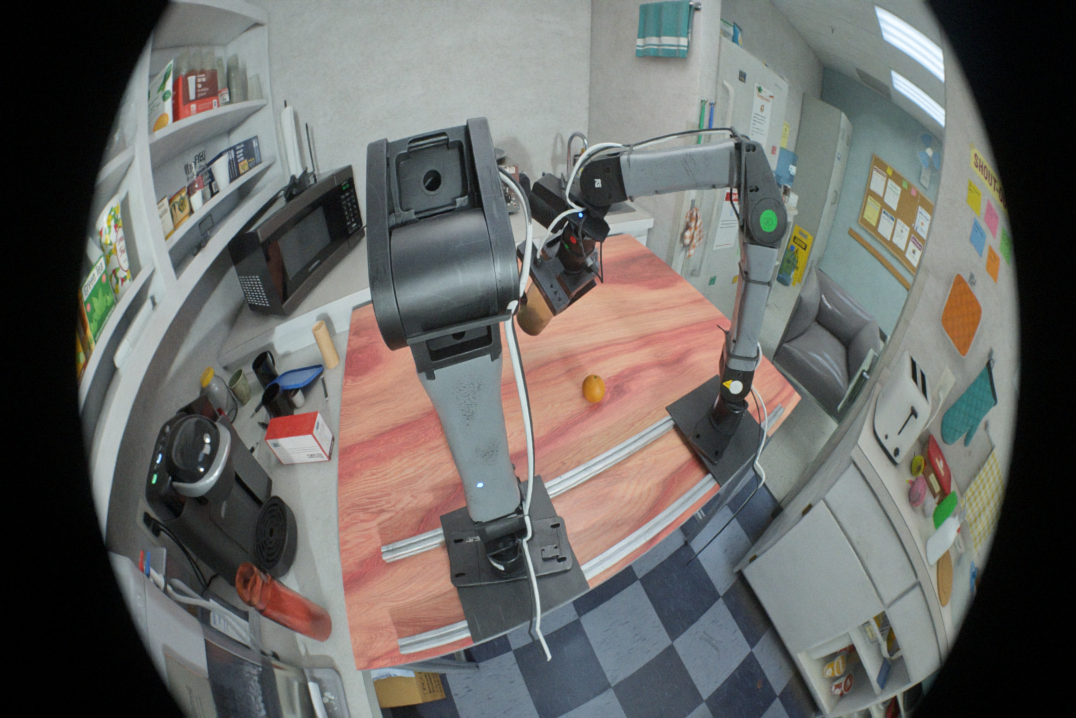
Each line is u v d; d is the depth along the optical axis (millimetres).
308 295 889
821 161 2170
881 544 360
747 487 1359
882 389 535
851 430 699
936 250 291
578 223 453
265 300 758
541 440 583
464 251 158
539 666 885
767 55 1646
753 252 354
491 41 1112
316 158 1017
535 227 1166
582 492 510
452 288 158
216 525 270
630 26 996
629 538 432
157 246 193
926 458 328
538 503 470
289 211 714
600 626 994
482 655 903
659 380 685
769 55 1651
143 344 156
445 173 198
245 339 725
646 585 1098
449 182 201
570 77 1365
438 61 1068
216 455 263
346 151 1085
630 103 1195
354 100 979
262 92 664
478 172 168
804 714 440
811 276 1484
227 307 755
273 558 377
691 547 1191
